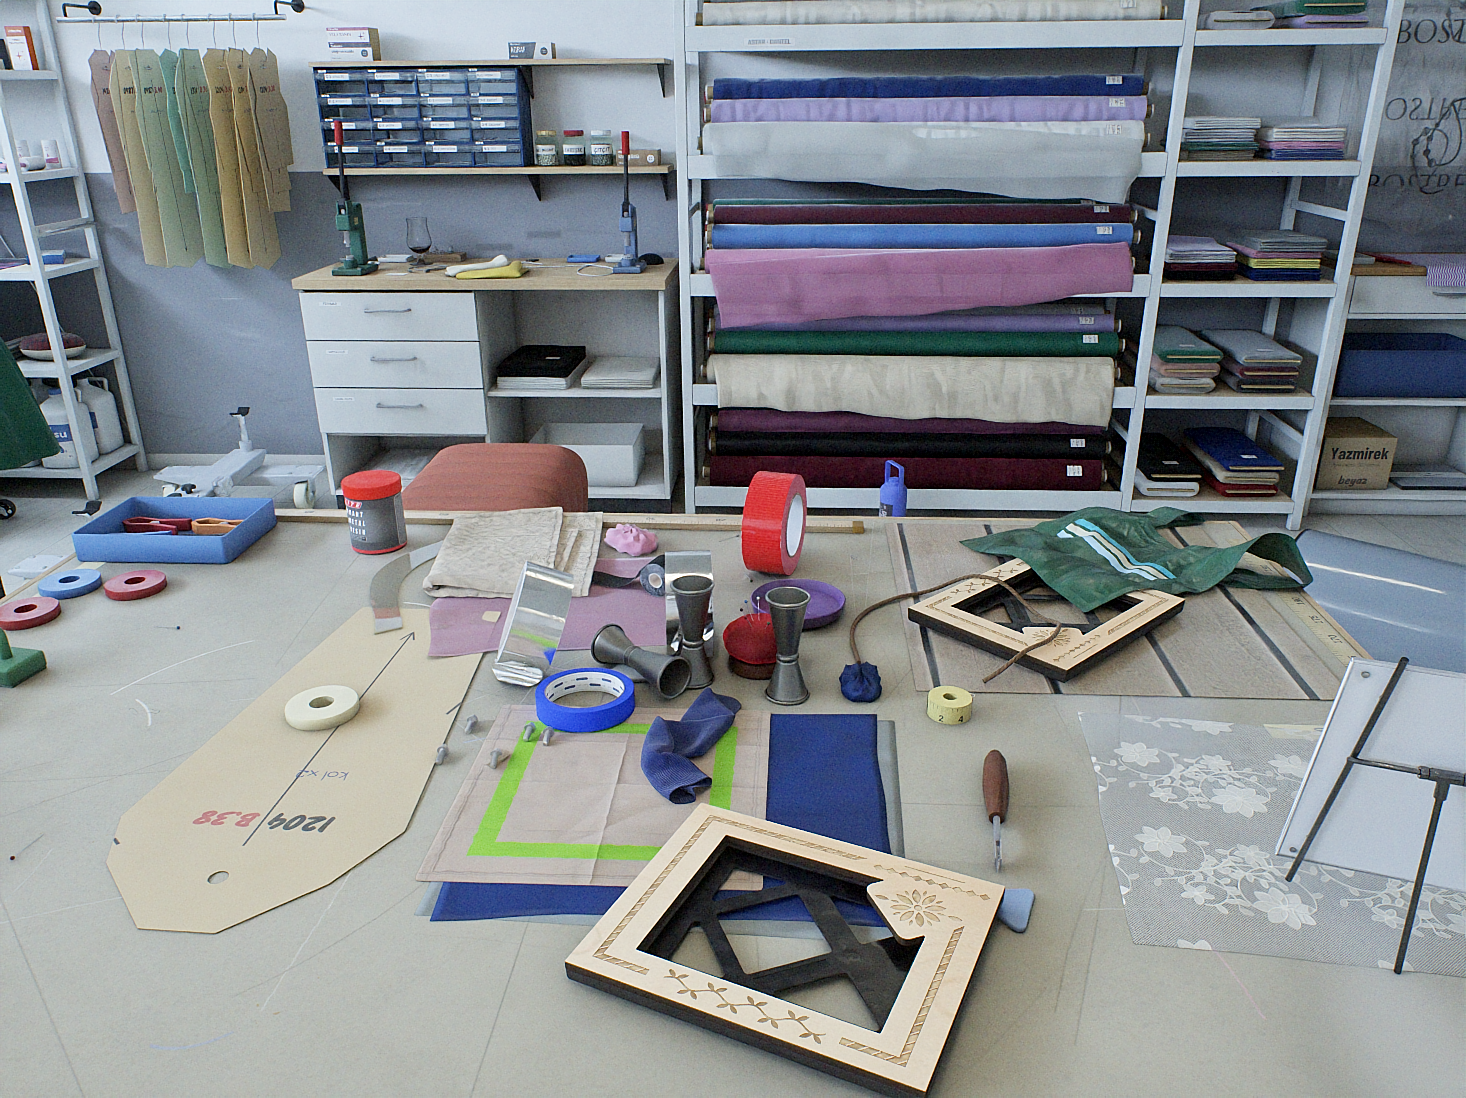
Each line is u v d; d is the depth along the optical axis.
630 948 0.771
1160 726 1.071
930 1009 0.715
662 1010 0.734
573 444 4.443
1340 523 4.037
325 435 4.092
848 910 0.835
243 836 0.924
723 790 0.977
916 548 1.489
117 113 3.910
